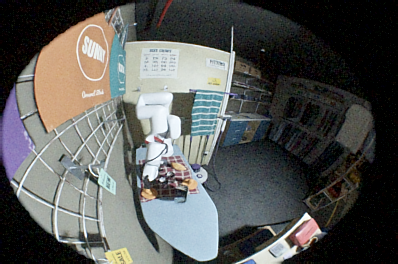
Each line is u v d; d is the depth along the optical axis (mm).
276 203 991
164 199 493
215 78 875
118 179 420
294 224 251
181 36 790
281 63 1086
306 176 1381
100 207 163
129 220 284
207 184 1369
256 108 2579
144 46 484
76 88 102
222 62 758
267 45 622
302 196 956
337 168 674
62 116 92
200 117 866
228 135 2097
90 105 180
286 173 1569
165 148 535
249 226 724
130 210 364
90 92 161
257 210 950
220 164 1884
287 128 2051
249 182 1464
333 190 404
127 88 715
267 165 1836
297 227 202
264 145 2583
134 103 827
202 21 363
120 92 435
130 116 893
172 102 937
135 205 470
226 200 1176
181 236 276
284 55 715
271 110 2705
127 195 438
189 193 544
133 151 1002
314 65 497
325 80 696
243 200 1150
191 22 396
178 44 543
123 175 512
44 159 76
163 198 499
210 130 989
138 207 498
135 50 490
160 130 506
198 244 228
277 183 1369
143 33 592
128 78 658
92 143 280
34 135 59
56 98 68
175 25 465
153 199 483
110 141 454
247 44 786
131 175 676
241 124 2006
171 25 460
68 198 93
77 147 194
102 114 380
